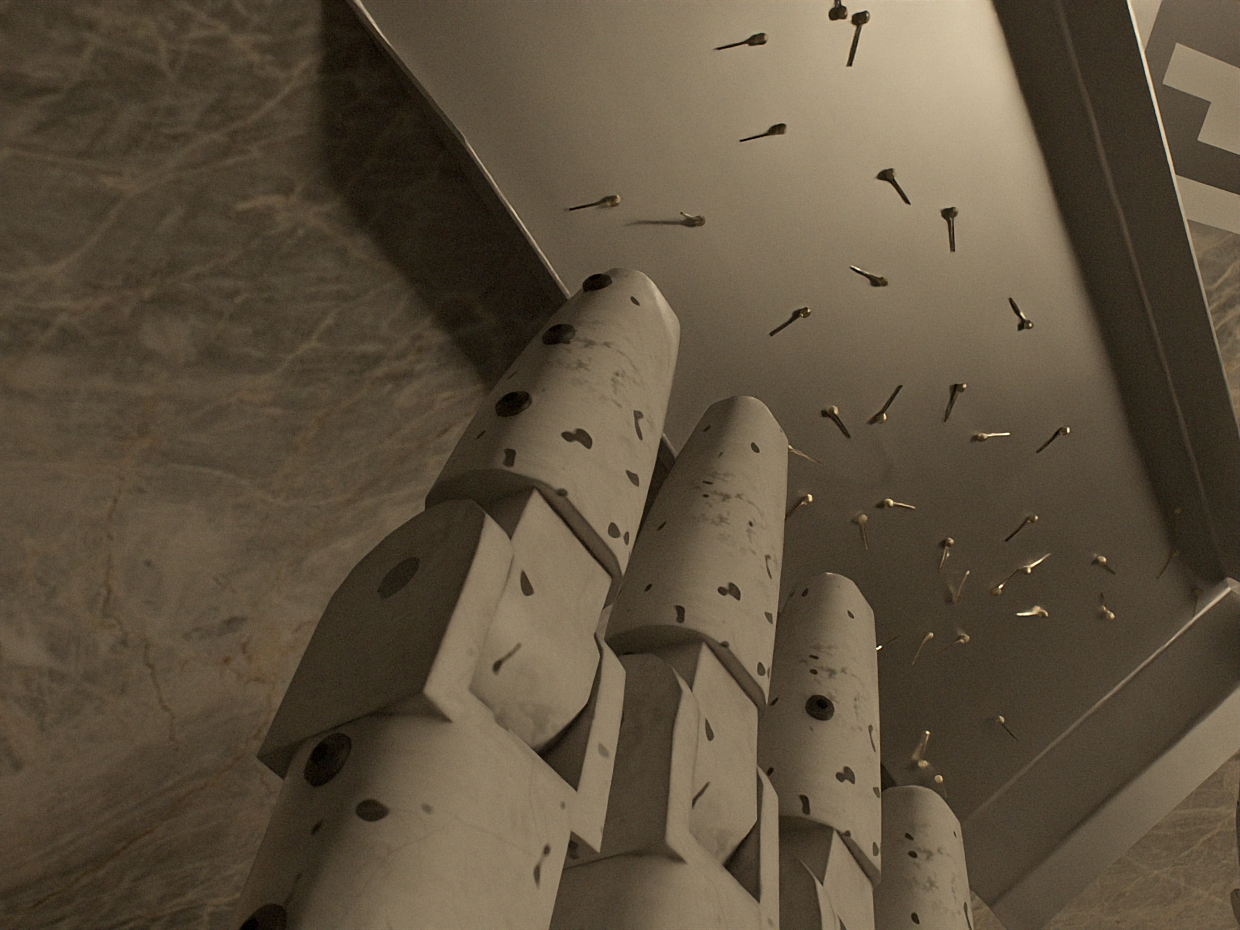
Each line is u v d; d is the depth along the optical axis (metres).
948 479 0.305
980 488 0.312
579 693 0.051
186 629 0.229
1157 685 0.370
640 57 0.222
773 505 0.083
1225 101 0.296
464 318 0.229
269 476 0.224
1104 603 0.355
